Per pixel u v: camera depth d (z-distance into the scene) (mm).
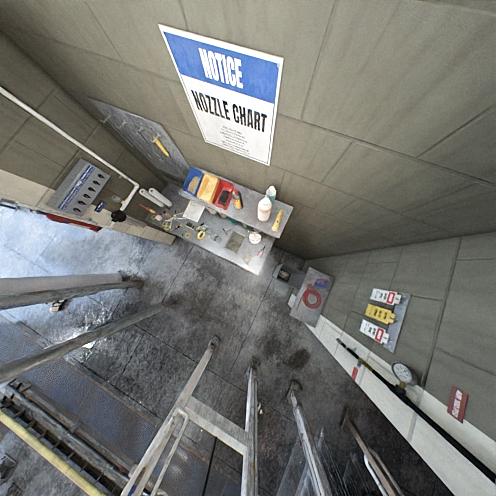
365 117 331
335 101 328
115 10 355
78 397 1945
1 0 466
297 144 469
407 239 664
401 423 450
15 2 451
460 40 206
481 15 186
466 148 304
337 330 886
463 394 367
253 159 623
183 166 995
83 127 908
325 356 1884
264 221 844
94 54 497
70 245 2361
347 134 379
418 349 490
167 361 1968
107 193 1181
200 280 2149
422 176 392
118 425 1858
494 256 423
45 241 2398
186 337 2012
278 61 307
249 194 881
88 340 1011
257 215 853
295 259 2135
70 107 830
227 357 1940
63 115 820
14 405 1994
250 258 1269
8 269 2338
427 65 236
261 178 732
